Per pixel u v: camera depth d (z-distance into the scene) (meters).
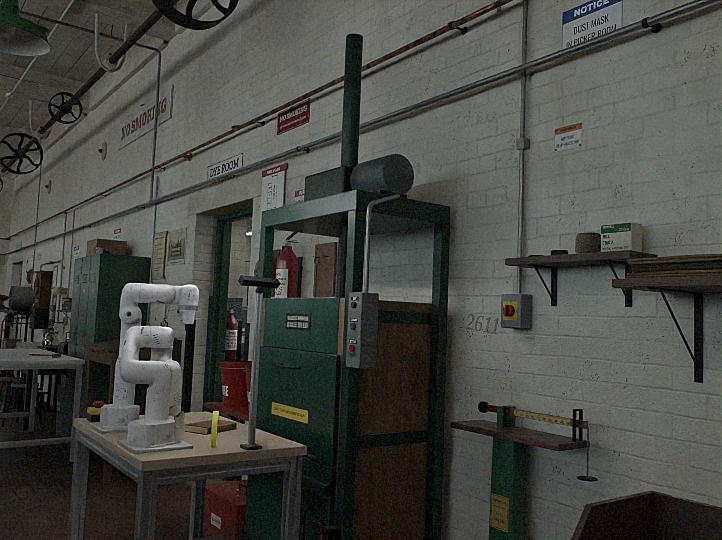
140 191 6.527
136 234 6.523
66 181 9.237
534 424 2.471
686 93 2.099
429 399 2.779
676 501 2.000
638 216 2.198
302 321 2.781
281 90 4.304
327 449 2.523
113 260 5.911
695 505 1.954
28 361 5.382
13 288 10.018
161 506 4.447
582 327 2.337
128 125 6.967
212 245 5.394
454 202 2.912
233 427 2.688
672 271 1.797
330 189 2.861
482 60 2.842
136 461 2.114
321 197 2.915
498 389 2.625
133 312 2.644
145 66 6.708
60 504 4.412
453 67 2.987
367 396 2.597
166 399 2.307
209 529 3.820
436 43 3.095
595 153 2.350
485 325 2.707
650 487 2.093
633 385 2.165
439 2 3.101
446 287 2.804
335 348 2.572
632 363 2.174
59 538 3.761
